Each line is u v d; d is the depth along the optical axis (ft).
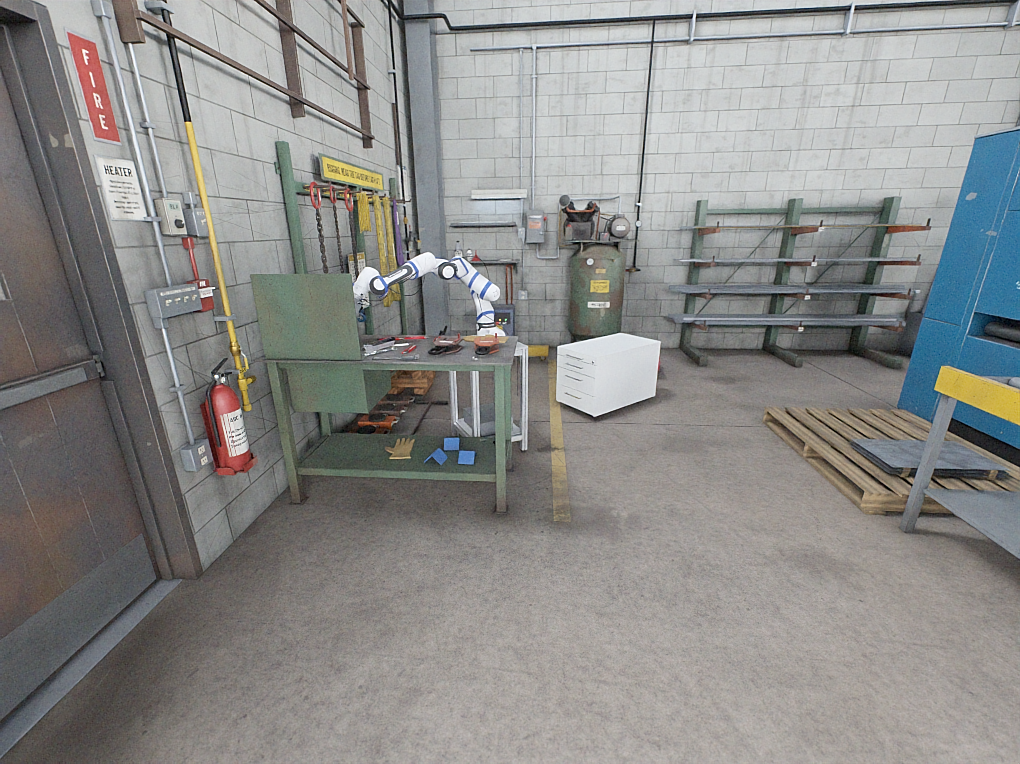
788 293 16.676
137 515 6.215
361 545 7.316
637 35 15.507
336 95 10.819
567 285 18.407
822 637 5.588
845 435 9.977
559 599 6.207
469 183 17.493
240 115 7.422
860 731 4.550
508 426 9.190
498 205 17.657
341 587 6.463
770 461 9.748
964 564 6.750
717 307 18.167
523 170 17.178
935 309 11.100
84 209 5.001
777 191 16.654
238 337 7.467
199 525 6.679
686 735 4.534
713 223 17.189
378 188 13.071
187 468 6.355
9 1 4.195
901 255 16.975
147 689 5.056
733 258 16.951
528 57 15.992
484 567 6.809
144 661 5.386
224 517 7.208
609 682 5.070
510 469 9.500
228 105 7.137
